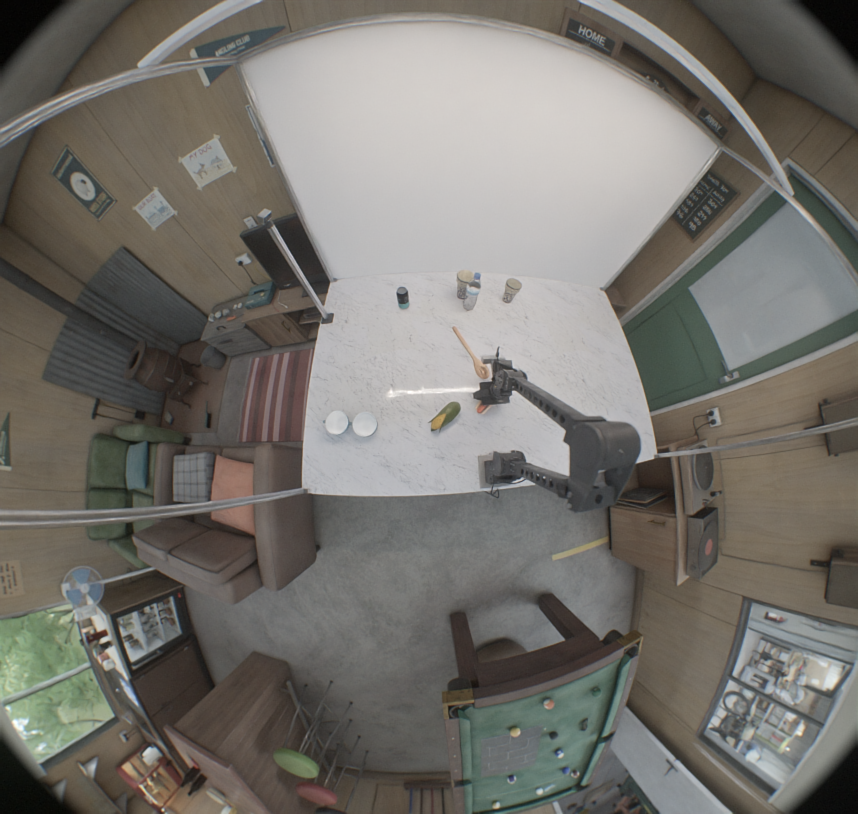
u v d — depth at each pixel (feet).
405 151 1.517
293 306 4.176
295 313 4.764
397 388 2.803
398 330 3.058
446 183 1.929
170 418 4.920
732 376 2.082
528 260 3.111
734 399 1.984
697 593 1.912
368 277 3.385
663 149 0.812
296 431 5.054
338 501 4.626
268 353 5.727
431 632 3.703
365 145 1.394
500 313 3.189
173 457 3.160
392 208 2.238
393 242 2.788
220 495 2.874
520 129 1.204
